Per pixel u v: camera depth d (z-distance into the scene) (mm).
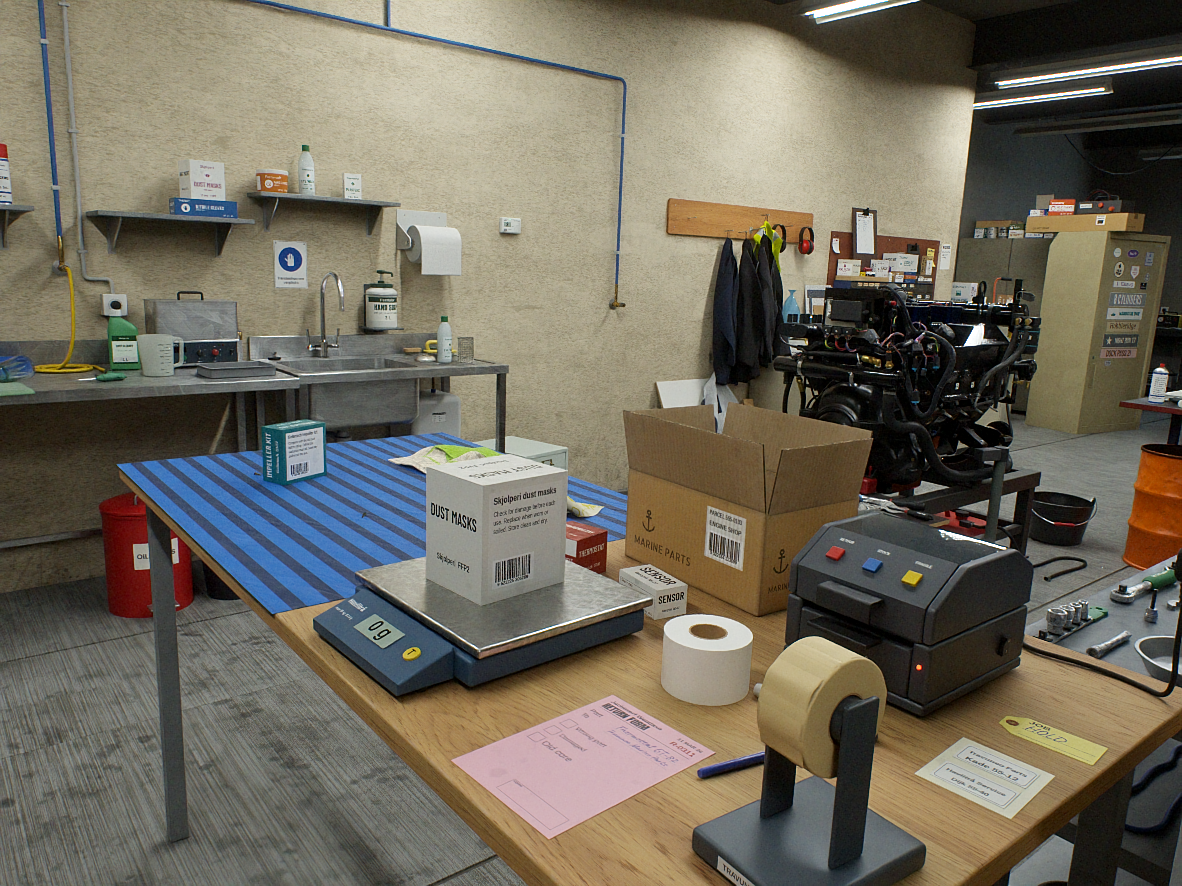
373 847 2050
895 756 859
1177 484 4120
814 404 3914
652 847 710
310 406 3566
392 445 2197
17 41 3176
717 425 5553
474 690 958
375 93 4036
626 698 954
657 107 5095
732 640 961
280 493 1716
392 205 3996
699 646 942
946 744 885
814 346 3865
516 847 709
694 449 1250
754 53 5507
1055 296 8223
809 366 3798
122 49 3383
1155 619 1361
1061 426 8242
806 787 763
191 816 2137
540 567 1108
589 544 1307
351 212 4066
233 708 2651
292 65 3786
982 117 9370
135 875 1928
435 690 955
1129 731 925
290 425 1803
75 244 3401
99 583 3596
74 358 3456
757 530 1177
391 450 2139
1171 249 10905
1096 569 4265
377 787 2283
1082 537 4646
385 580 1122
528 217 4677
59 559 3563
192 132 3588
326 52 3866
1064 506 4544
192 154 3603
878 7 5051
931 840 732
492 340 4673
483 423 4732
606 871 679
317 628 1071
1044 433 8095
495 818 739
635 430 1355
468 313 4552
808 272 6227
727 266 5552
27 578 3503
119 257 3504
